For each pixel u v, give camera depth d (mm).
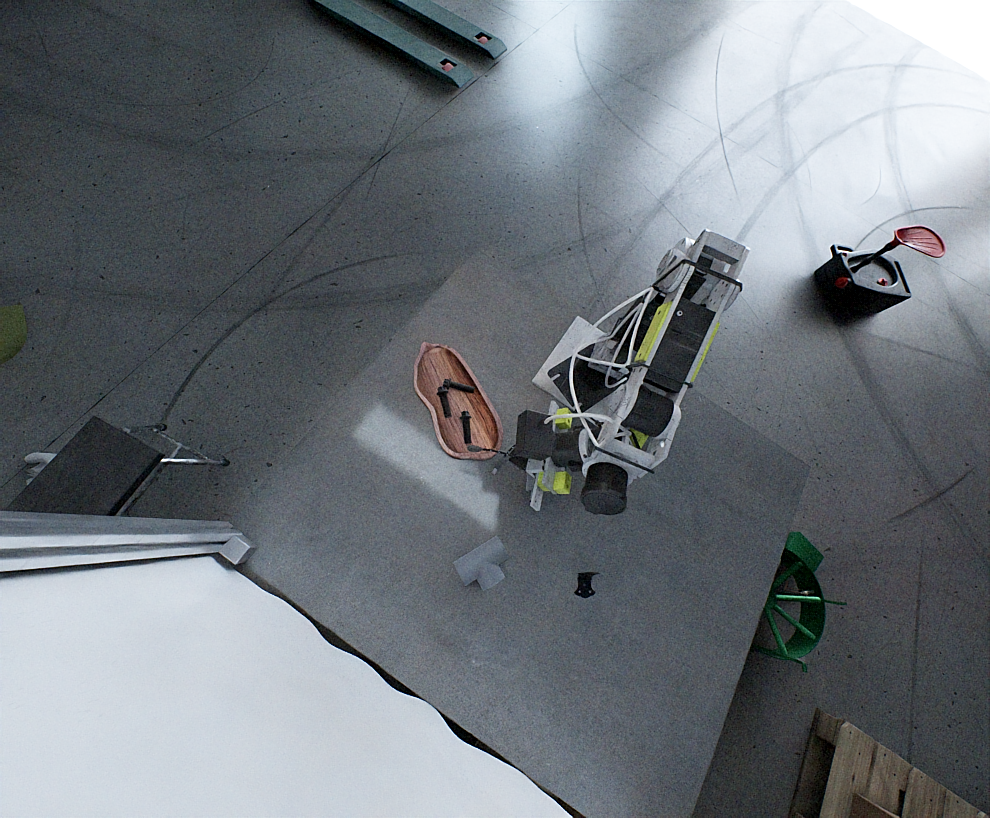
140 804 257
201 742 331
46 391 1419
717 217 2221
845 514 1717
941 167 2745
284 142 1957
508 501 799
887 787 1273
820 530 1675
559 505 811
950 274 2366
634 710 706
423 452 807
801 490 901
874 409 1933
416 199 1953
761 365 1919
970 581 1697
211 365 1538
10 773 222
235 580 650
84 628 353
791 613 1539
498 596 738
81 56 1962
